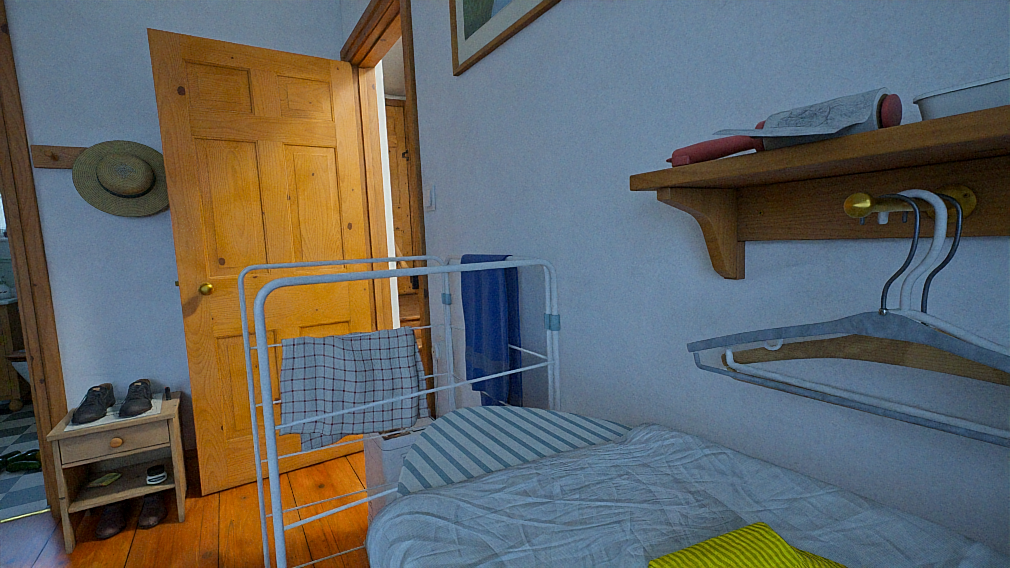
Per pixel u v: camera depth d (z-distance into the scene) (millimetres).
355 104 2522
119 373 2203
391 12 1948
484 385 1249
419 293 1848
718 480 479
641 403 916
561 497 458
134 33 2146
